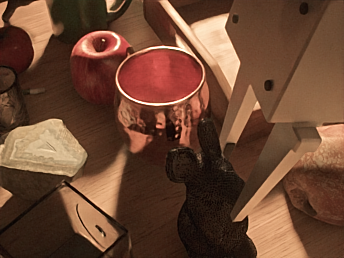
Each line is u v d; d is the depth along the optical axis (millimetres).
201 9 714
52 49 685
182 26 600
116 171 541
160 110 471
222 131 420
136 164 546
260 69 306
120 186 528
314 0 251
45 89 627
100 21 677
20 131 524
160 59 536
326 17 249
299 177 477
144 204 512
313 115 304
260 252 470
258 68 308
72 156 501
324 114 305
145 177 534
